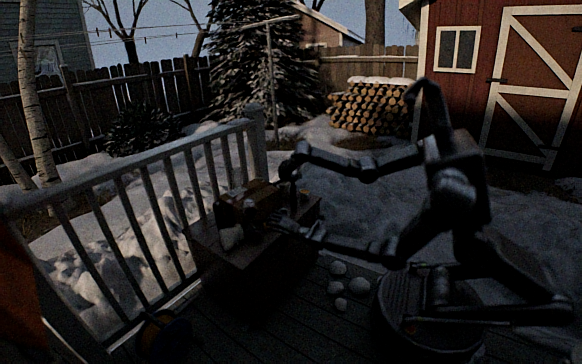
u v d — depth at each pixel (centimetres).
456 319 74.2
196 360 97.5
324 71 564.3
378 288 105.2
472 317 72.3
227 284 107.9
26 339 34.5
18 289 46.0
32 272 57.5
